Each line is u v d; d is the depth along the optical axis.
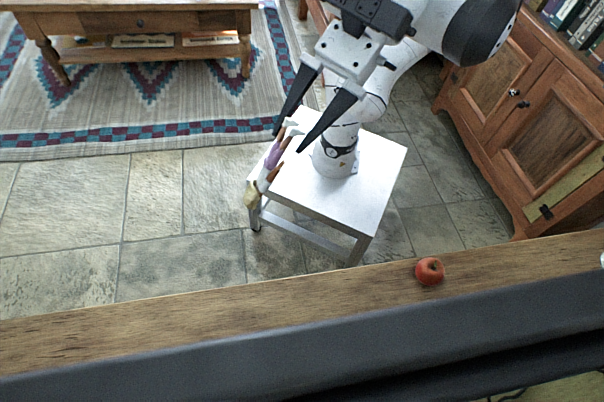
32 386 0.175
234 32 1.909
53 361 0.597
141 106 1.732
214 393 0.181
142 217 1.377
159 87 1.827
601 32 1.092
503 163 1.439
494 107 1.456
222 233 1.369
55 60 1.631
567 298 0.231
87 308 0.653
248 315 0.674
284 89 1.908
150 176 1.496
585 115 1.081
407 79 2.077
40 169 1.464
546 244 0.833
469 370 0.303
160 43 1.789
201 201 1.446
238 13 1.608
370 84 0.824
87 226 1.332
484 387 0.296
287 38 2.205
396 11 0.300
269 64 2.028
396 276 0.750
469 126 1.624
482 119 1.531
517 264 0.794
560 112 1.168
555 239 0.844
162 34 1.837
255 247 1.347
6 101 1.668
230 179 1.526
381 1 0.304
